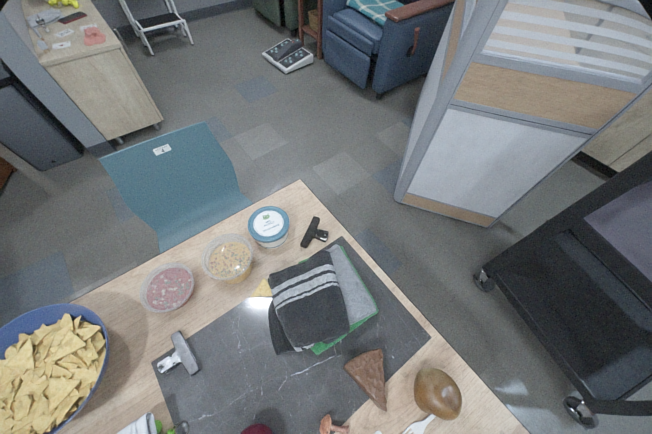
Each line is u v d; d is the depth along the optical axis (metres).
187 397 0.535
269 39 2.786
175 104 2.178
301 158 1.907
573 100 0.954
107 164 0.792
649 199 0.939
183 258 0.690
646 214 0.904
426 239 1.595
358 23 2.059
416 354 0.591
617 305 1.226
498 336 1.322
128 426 0.467
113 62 1.544
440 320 1.352
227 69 2.469
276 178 1.802
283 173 1.828
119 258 1.468
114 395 0.534
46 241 1.507
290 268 0.638
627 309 1.218
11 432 0.451
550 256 1.345
